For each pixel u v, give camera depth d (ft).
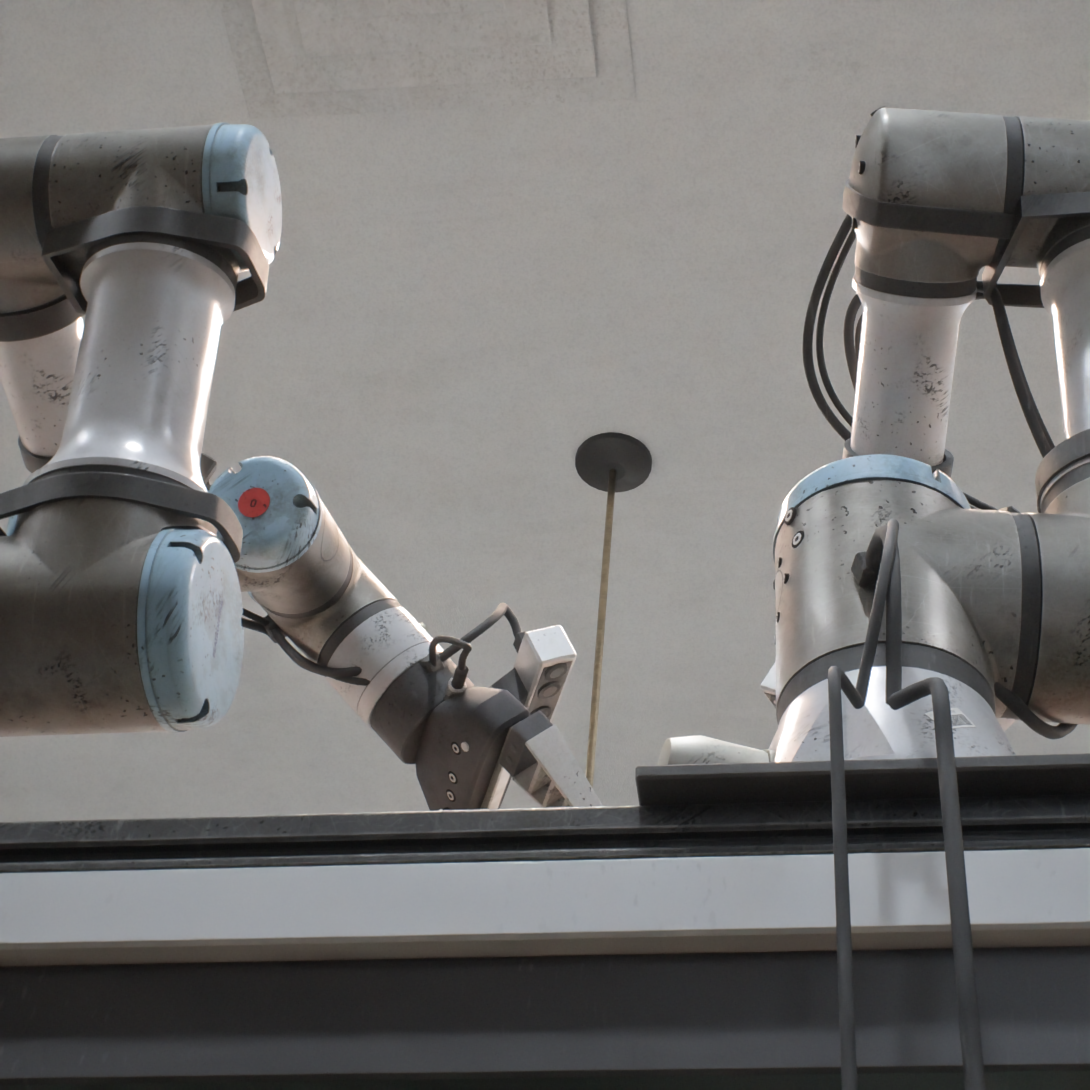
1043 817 2.198
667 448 10.256
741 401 10.011
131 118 8.952
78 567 2.771
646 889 2.129
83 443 2.917
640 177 9.077
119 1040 2.090
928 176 3.102
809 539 2.735
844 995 1.808
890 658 2.235
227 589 2.920
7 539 2.859
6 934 2.162
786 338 9.712
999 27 8.468
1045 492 2.884
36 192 3.186
